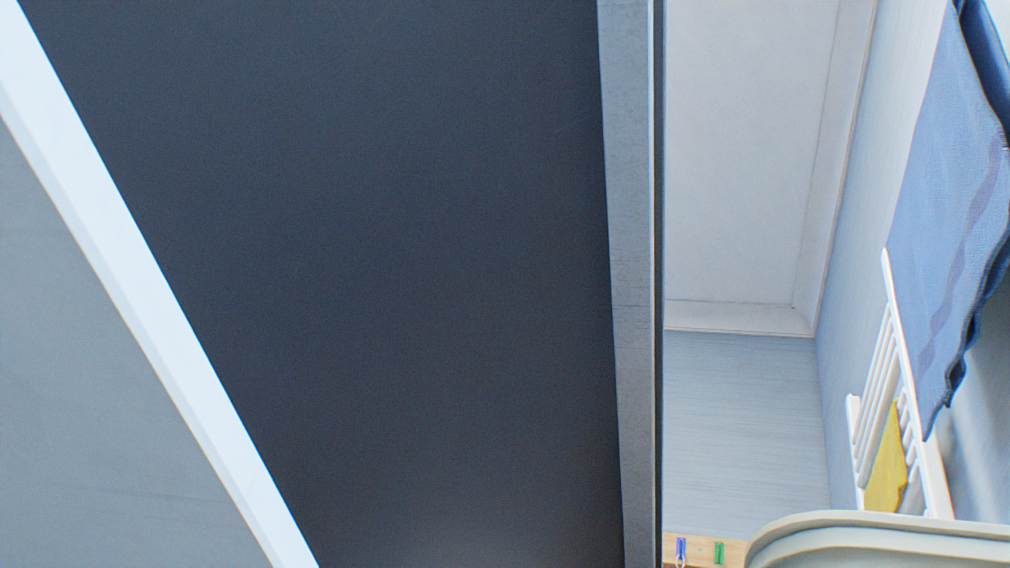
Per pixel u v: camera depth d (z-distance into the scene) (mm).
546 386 1114
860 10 2331
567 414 1146
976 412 1347
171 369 149
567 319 1020
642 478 1140
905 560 700
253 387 1250
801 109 2594
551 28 764
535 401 1141
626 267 886
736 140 2713
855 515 710
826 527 720
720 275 3113
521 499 1316
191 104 907
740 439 2844
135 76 896
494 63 800
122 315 137
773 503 2657
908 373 1486
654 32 748
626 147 784
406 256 1000
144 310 141
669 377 3075
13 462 181
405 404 1204
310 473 1389
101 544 202
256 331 1156
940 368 1218
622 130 773
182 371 152
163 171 983
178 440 161
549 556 1420
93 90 920
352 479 1375
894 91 2021
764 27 2440
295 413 1276
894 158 1989
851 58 2430
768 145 2702
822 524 722
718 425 2896
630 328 947
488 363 1106
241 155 943
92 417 162
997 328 1272
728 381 3028
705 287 3167
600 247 931
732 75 2562
